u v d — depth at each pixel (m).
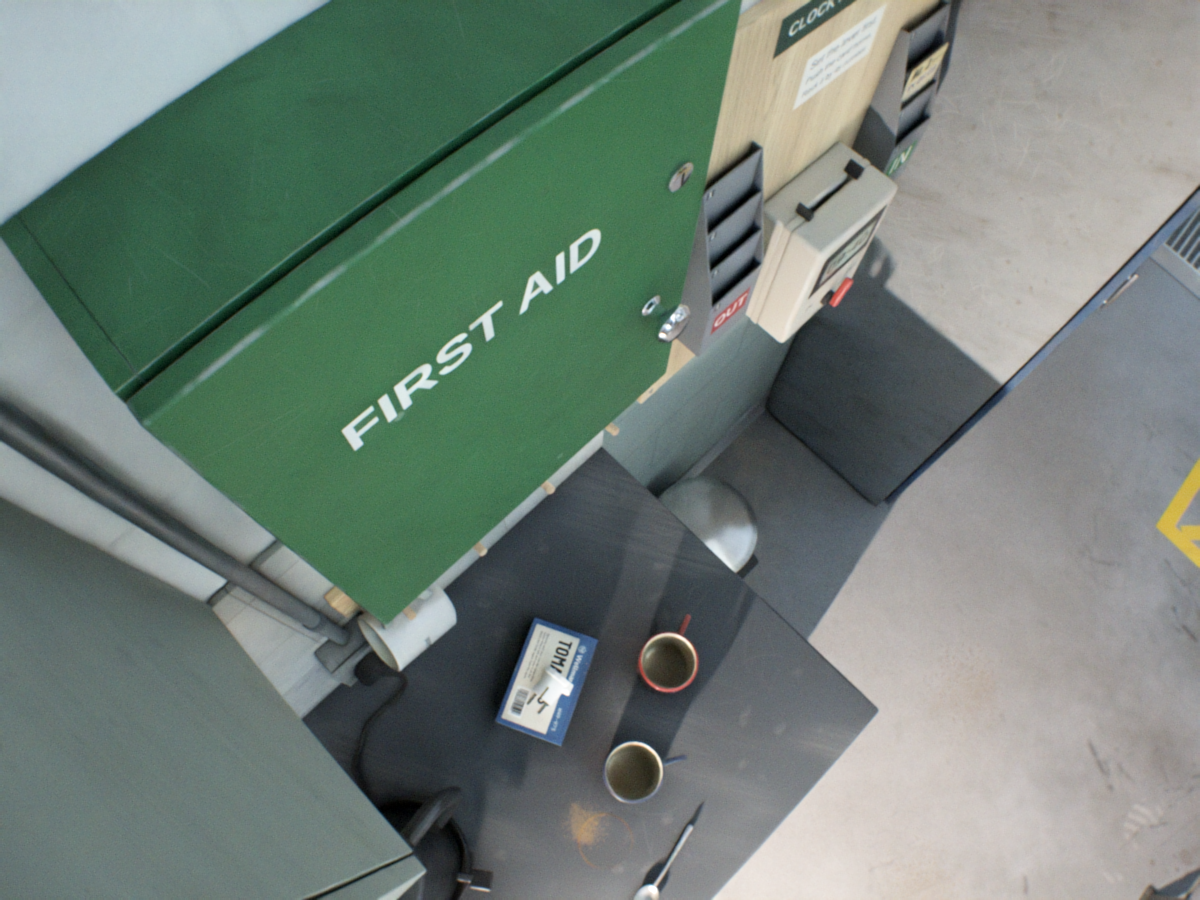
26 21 0.284
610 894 1.101
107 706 0.367
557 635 1.195
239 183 0.343
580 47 0.375
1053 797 1.990
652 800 1.148
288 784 0.522
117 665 0.419
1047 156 1.125
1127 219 1.090
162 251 0.330
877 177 1.067
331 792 0.597
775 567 2.200
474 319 0.443
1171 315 2.532
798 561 2.207
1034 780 2.006
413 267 0.366
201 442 0.338
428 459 0.529
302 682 1.066
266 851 0.399
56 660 0.354
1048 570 2.210
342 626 1.029
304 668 1.034
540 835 1.128
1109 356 2.465
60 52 0.305
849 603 2.168
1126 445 2.355
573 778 1.157
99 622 0.444
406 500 0.549
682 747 1.175
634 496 1.311
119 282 0.324
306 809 0.513
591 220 0.461
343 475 0.457
